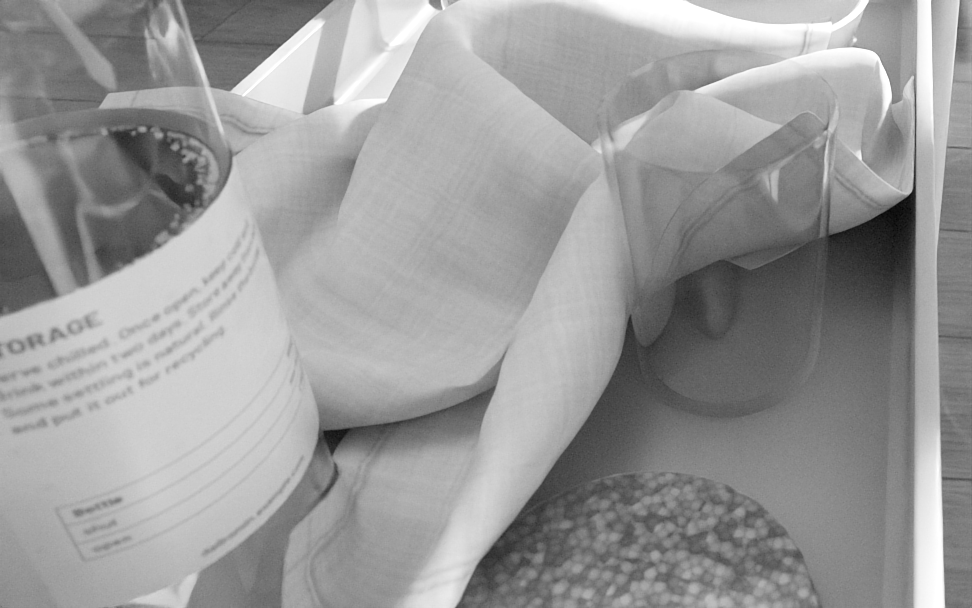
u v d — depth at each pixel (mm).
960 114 1649
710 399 319
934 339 294
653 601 248
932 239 333
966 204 1443
